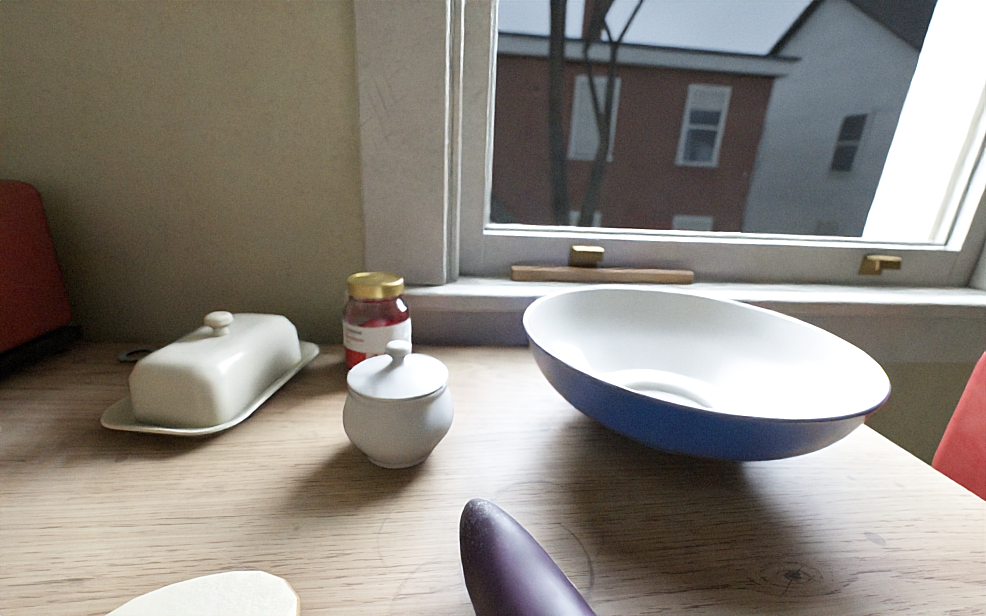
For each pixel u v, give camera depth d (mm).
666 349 497
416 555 264
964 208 715
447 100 513
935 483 353
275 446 356
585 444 380
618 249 658
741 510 314
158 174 519
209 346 389
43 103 484
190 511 288
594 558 269
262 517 286
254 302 581
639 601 243
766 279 701
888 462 377
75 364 469
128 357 484
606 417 306
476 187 606
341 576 249
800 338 425
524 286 602
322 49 495
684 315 512
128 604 216
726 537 290
